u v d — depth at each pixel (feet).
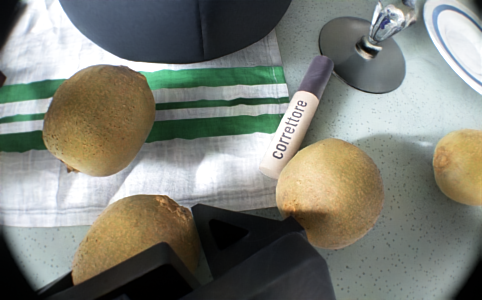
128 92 0.320
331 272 0.385
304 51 0.546
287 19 0.576
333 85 0.521
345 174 0.293
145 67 0.480
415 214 0.437
